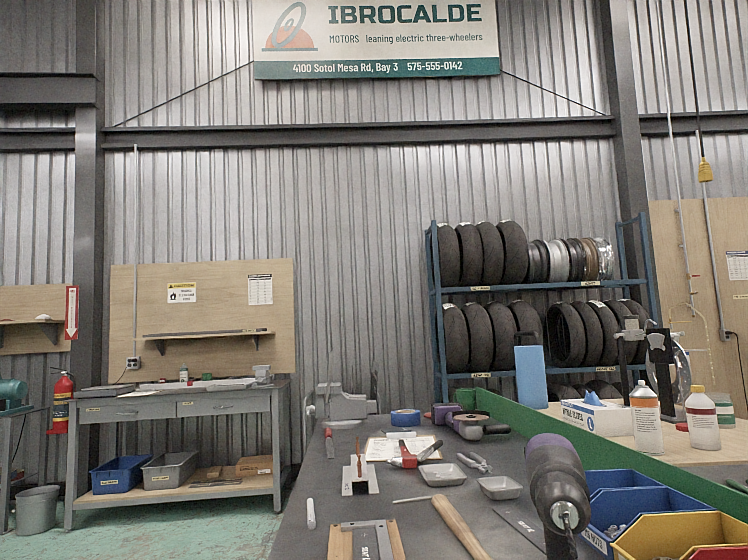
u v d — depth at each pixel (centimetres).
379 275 455.4
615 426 153.4
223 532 323.3
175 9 475.5
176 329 431.6
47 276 438.9
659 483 87.0
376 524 84.2
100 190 442.1
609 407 157.2
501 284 420.1
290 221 456.0
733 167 486.1
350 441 163.1
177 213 451.3
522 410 159.5
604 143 482.3
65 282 440.6
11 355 428.5
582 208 472.9
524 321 394.5
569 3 501.2
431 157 471.2
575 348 393.8
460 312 401.0
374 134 470.2
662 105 490.3
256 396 360.3
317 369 442.3
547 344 443.7
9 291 428.2
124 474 356.9
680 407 200.1
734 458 125.4
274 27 469.9
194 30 475.6
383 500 104.2
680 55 497.9
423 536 85.1
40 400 425.2
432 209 467.1
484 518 91.9
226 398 359.0
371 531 82.4
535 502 47.1
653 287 410.8
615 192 478.4
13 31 464.0
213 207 456.0
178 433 427.6
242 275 440.5
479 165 474.3
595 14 501.2
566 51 492.2
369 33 474.4
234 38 475.7
